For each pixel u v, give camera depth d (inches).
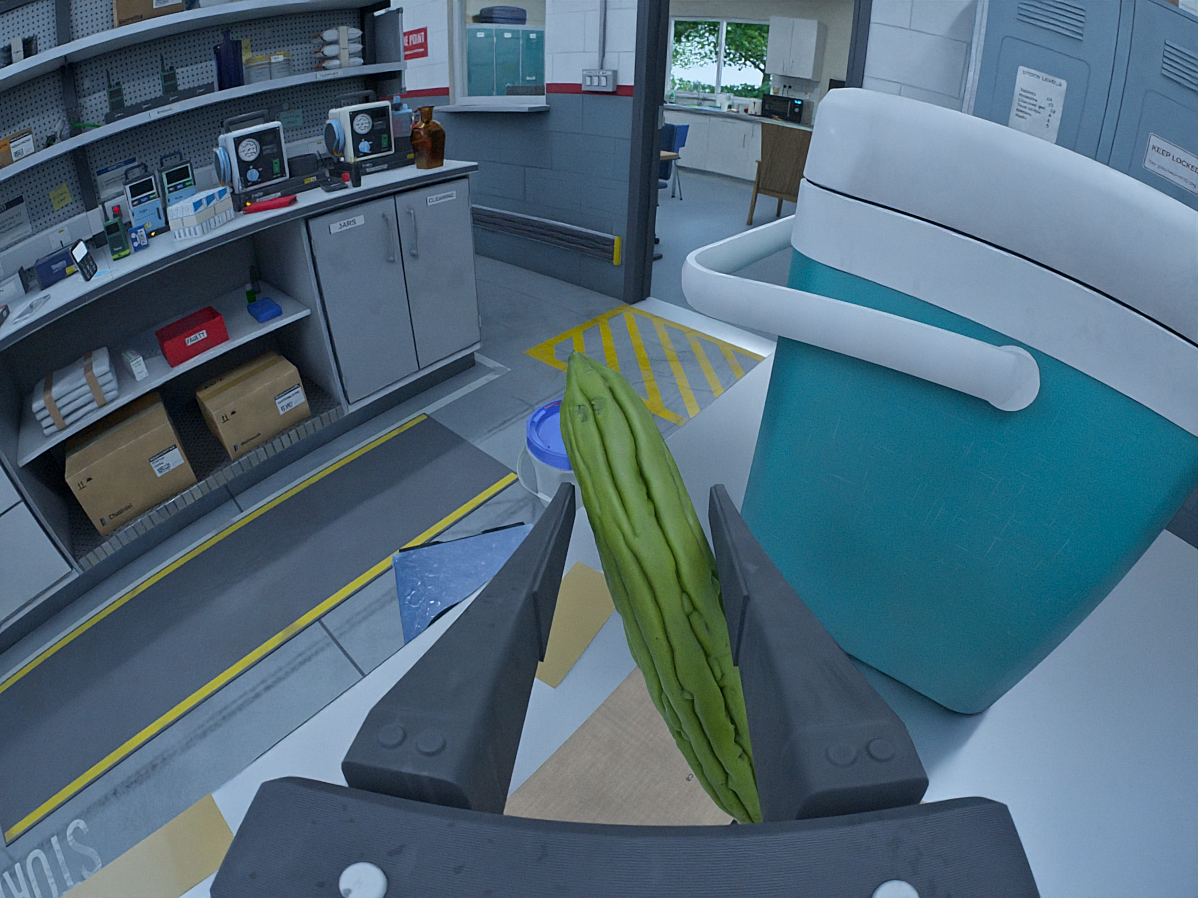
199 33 49.02
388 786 2.68
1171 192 32.54
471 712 3.09
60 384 42.47
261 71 54.95
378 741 2.77
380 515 64.35
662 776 11.11
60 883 22.26
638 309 114.06
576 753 11.53
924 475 9.90
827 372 10.37
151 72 46.78
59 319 50.56
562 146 106.20
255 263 73.98
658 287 124.76
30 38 26.25
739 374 93.99
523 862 1.98
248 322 62.76
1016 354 7.23
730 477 19.69
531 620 4.54
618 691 12.88
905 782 2.40
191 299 67.53
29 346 47.72
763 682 3.67
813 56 182.43
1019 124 41.95
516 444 76.59
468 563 52.19
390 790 2.70
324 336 66.26
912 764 2.48
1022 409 7.88
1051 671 12.59
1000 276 7.14
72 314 52.08
